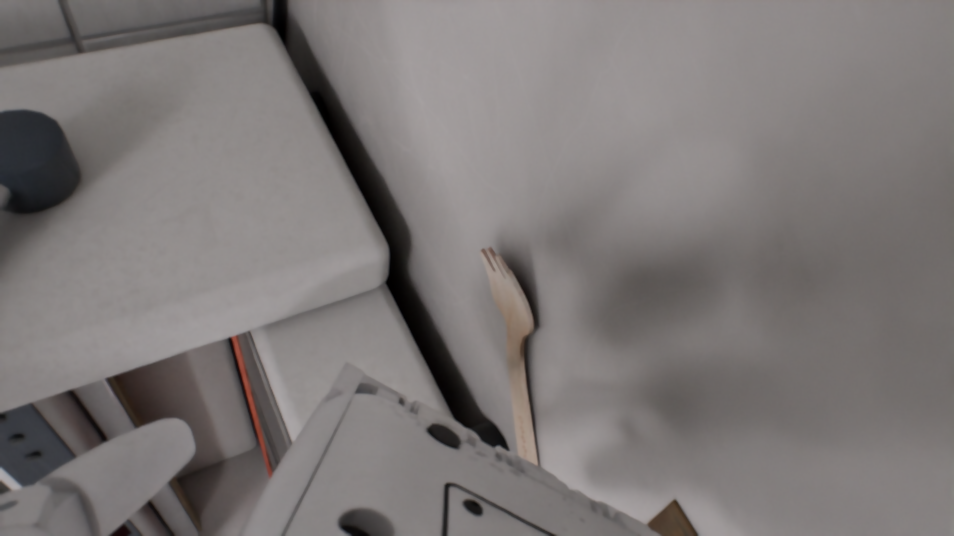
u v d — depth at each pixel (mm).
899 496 118
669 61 136
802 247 121
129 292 262
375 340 300
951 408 105
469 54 209
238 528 571
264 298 276
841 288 116
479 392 292
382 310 309
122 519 126
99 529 120
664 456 180
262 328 296
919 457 113
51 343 248
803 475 137
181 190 292
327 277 285
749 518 156
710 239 140
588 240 181
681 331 158
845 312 117
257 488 591
